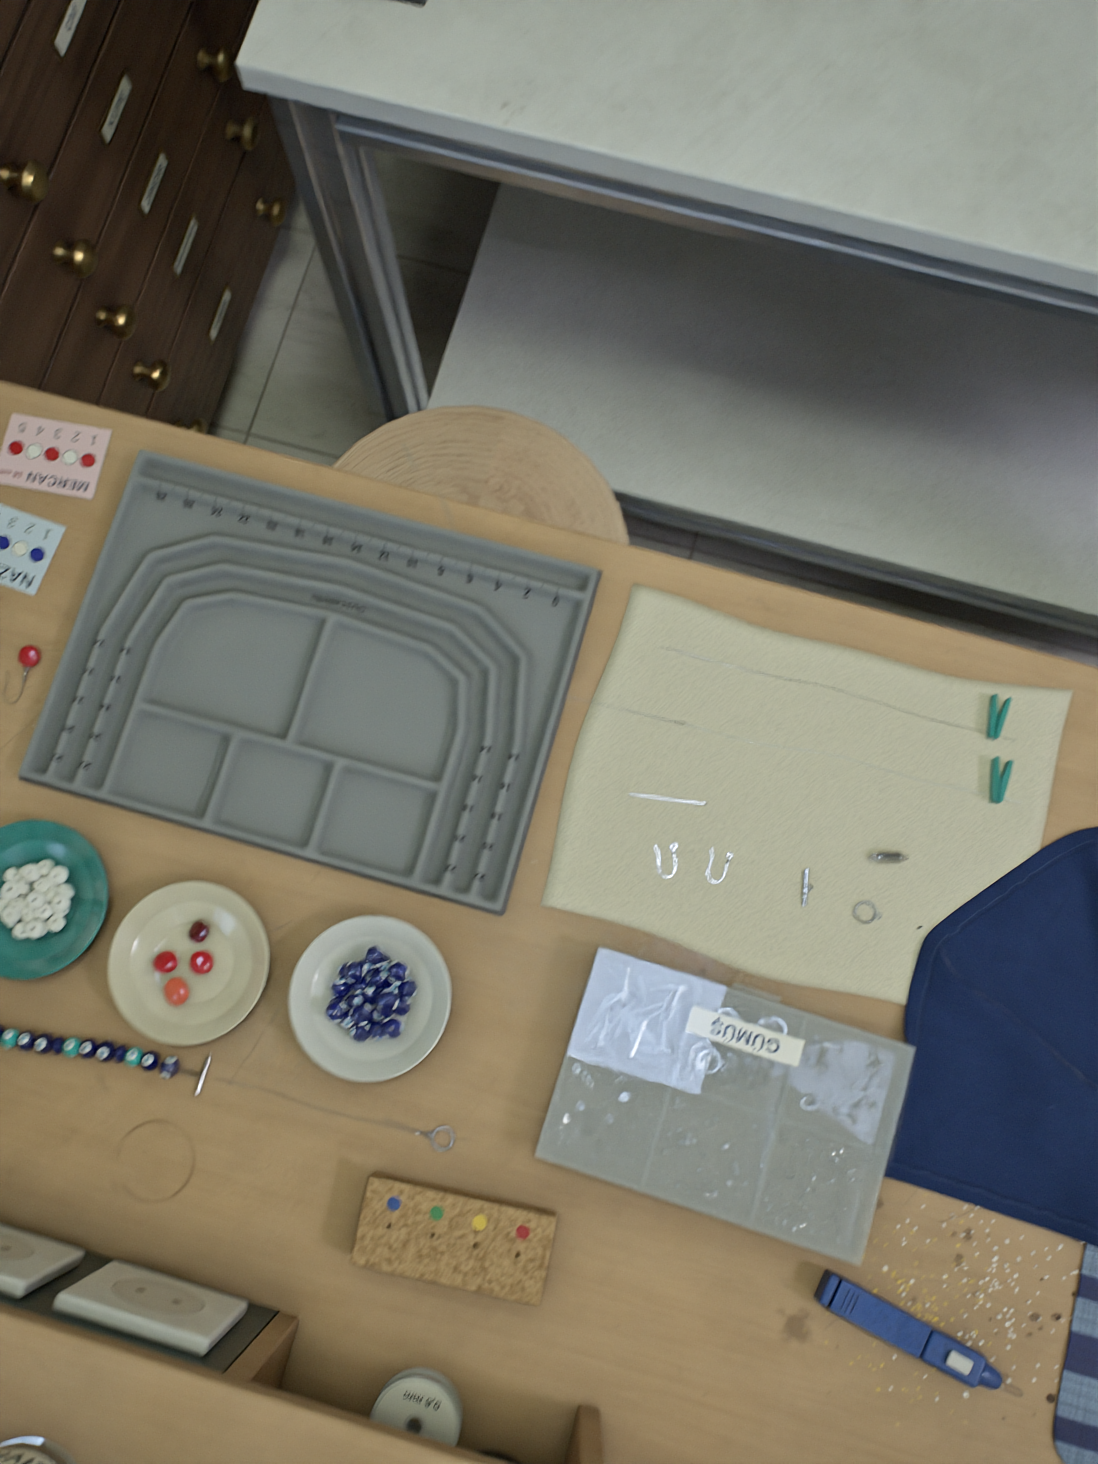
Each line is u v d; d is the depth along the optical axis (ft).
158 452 2.836
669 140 2.758
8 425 2.851
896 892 2.606
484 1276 2.393
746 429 4.642
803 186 2.730
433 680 2.702
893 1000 2.559
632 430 4.647
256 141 4.662
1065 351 4.692
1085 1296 2.432
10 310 3.583
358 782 2.657
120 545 2.776
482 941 2.597
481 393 4.686
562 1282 2.456
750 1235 2.470
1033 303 2.893
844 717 2.685
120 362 4.308
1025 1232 2.465
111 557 2.759
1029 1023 2.543
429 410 3.850
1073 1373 2.404
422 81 2.797
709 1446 2.391
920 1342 2.371
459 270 5.657
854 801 2.647
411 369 4.349
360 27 2.829
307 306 5.629
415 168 5.770
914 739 2.673
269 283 5.655
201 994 2.568
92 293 4.003
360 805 2.647
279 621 2.734
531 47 2.812
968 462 4.604
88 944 2.546
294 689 2.702
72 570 2.779
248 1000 2.528
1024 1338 2.424
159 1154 2.516
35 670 2.732
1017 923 2.584
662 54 2.804
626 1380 2.417
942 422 4.638
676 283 4.772
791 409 4.657
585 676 2.713
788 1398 2.407
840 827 2.636
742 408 4.660
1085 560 4.519
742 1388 2.412
